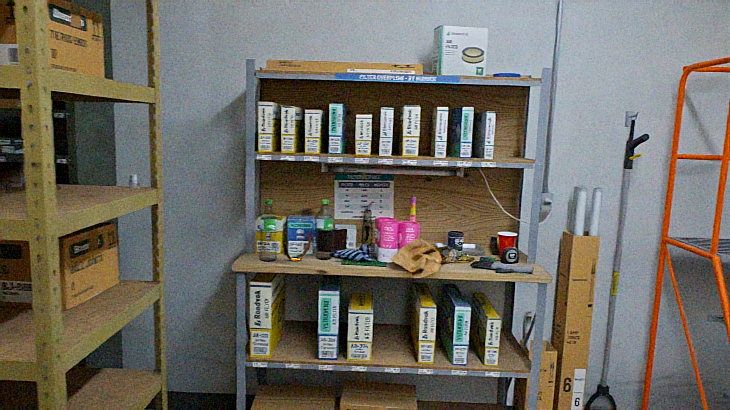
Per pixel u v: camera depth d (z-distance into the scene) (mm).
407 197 2465
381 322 2561
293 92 2409
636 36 2344
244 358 2117
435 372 2109
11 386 1629
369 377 2603
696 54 2348
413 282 2529
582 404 2426
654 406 2587
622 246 2479
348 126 2425
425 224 2481
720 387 2565
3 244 1415
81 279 1487
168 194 2498
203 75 2416
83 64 1486
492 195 2292
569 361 2396
